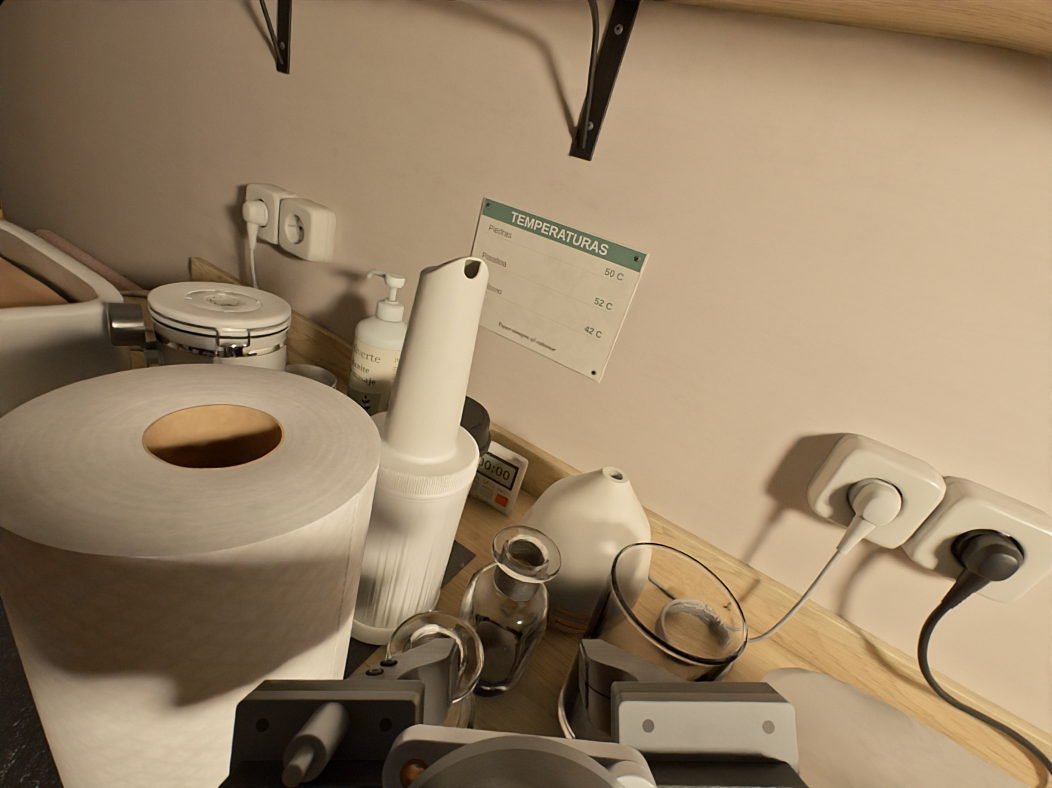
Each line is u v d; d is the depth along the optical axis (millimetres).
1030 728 397
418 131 548
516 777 74
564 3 435
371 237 628
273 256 739
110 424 163
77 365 454
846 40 348
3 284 522
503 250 532
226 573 137
